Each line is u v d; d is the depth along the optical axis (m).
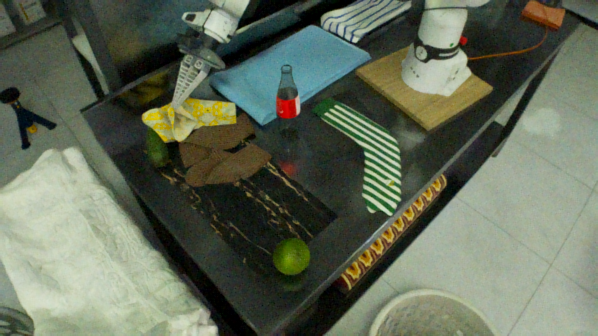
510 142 2.153
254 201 0.853
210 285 1.400
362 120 1.015
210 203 0.848
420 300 1.181
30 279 0.884
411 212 1.507
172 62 1.024
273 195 0.864
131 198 1.867
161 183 0.880
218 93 1.080
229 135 0.964
